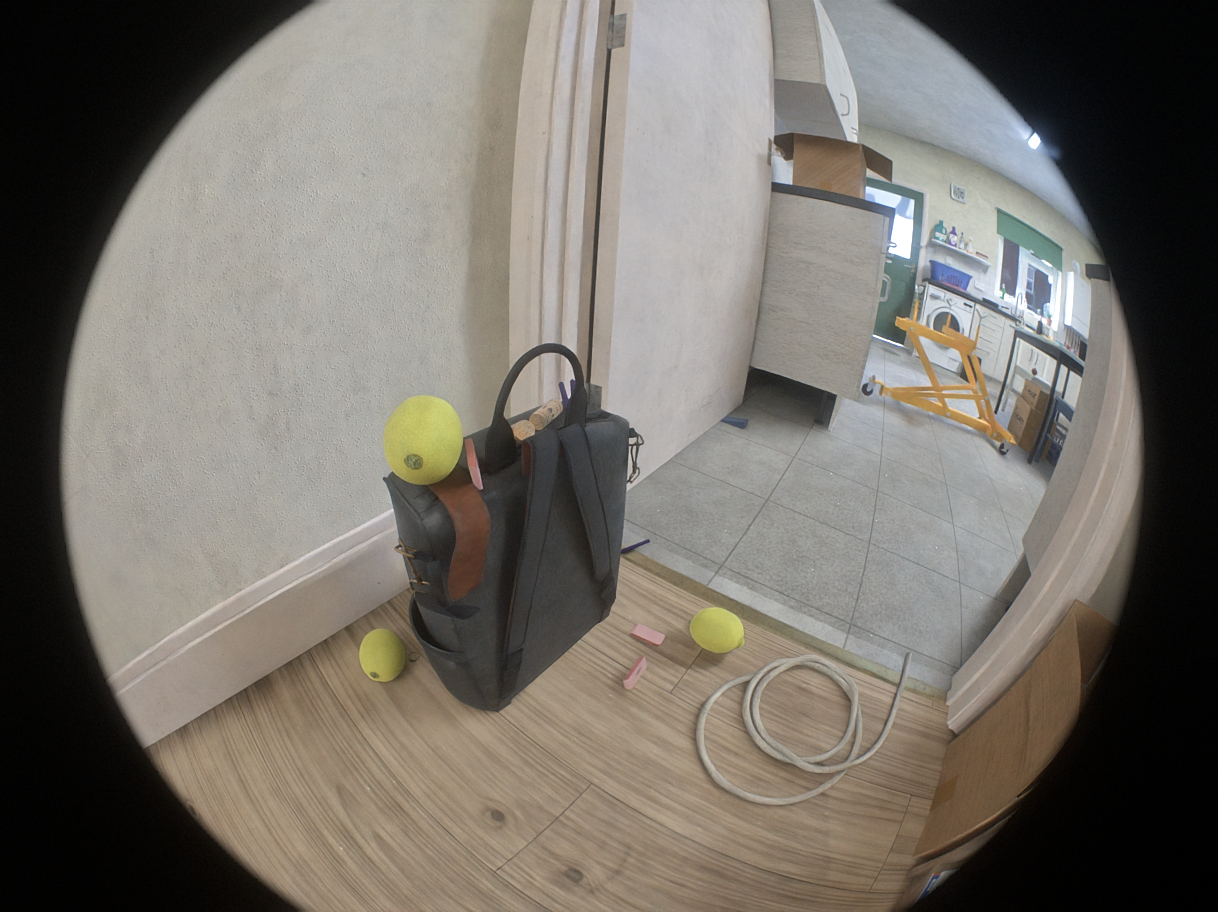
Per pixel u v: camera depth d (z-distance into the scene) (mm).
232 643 401
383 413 579
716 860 316
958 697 436
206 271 270
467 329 653
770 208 1255
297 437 467
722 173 863
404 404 335
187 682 311
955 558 810
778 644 641
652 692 566
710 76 655
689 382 1105
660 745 484
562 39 403
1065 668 165
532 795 405
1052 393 1184
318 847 240
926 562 807
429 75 364
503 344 730
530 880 290
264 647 457
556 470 418
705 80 649
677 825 370
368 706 479
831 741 458
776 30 798
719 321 1139
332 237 401
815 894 227
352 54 250
